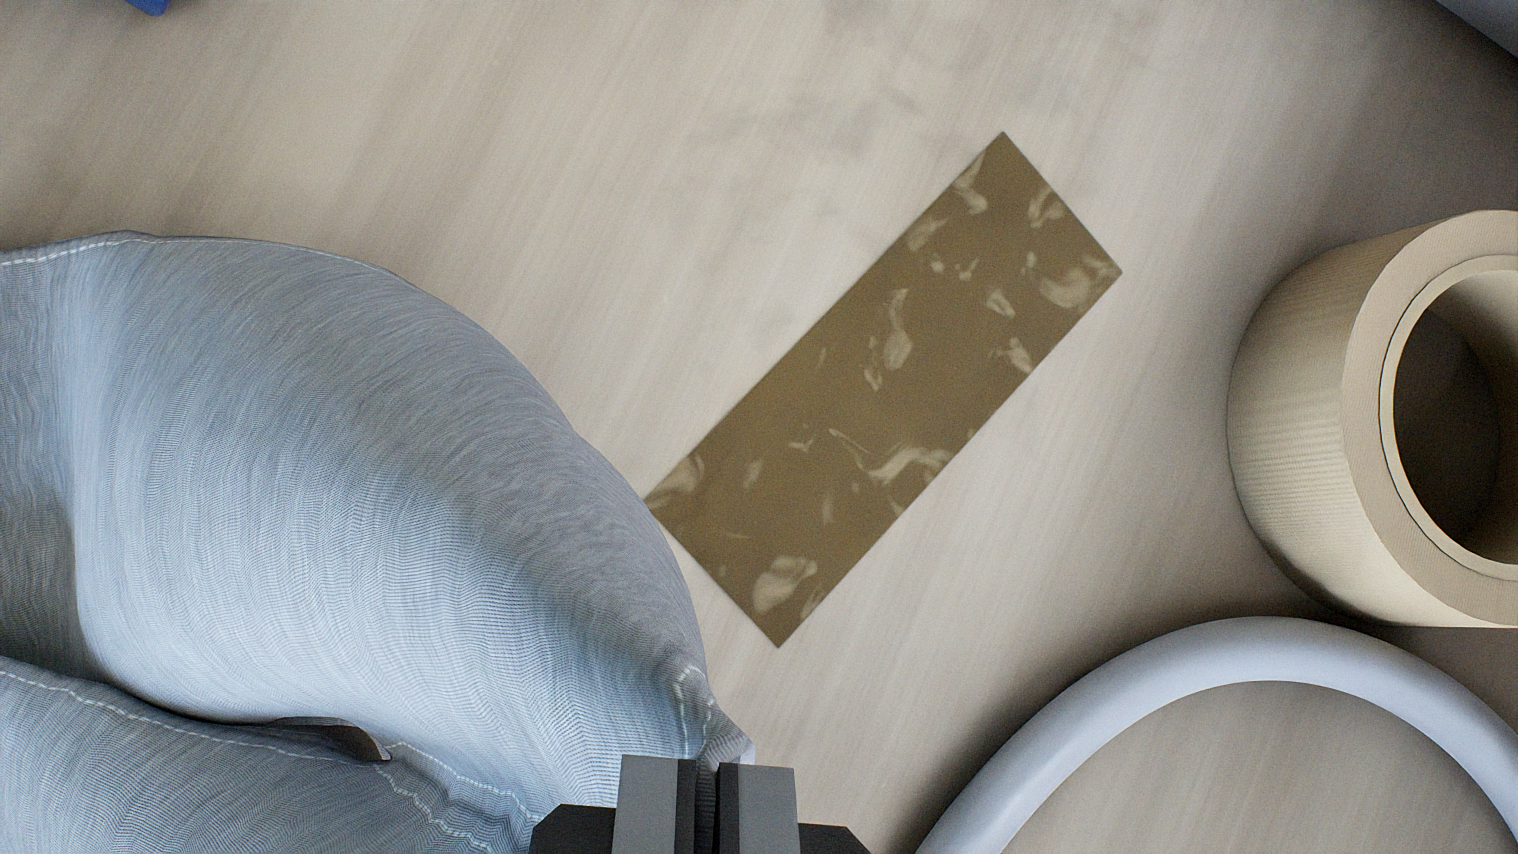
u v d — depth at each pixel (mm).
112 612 367
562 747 223
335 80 485
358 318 343
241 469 316
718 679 507
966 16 546
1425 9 599
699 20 519
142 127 469
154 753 361
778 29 526
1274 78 579
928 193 538
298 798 333
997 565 536
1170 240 562
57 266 445
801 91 527
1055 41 555
